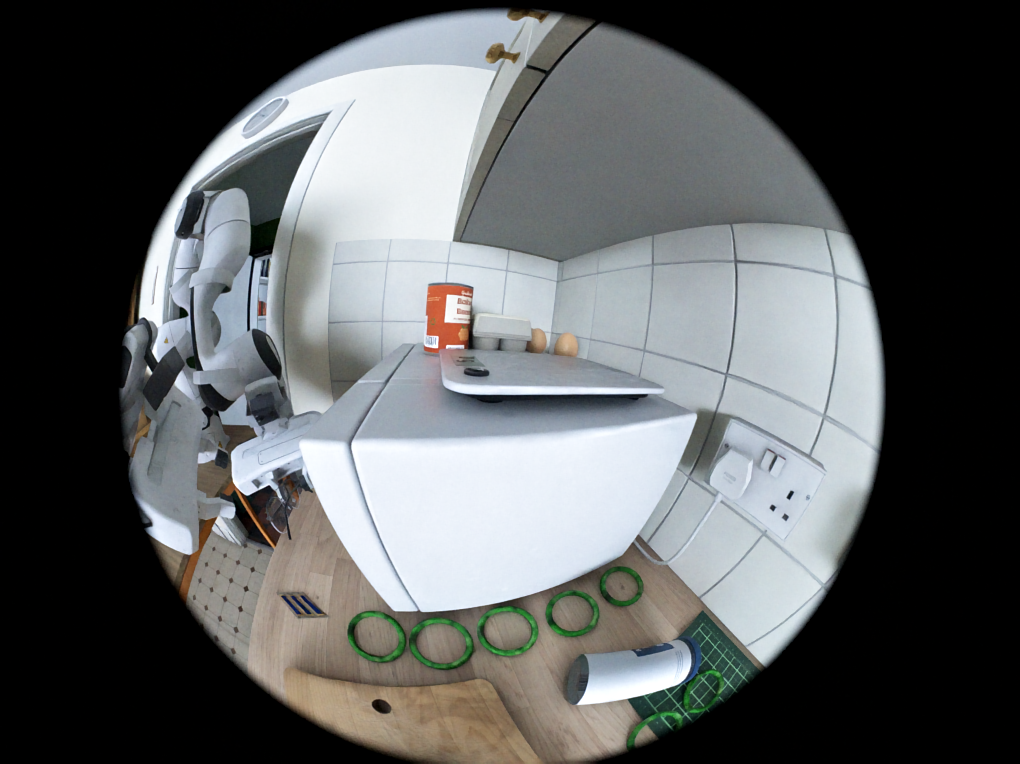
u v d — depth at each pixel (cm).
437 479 10.1
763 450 10.8
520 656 11.7
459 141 34.7
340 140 21.9
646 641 10.3
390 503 9.8
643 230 25.6
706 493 19.2
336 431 9.1
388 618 13.5
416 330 50.7
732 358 17.1
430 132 30.8
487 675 9.1
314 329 42.1
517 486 11.8
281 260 31.0
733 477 12.8
